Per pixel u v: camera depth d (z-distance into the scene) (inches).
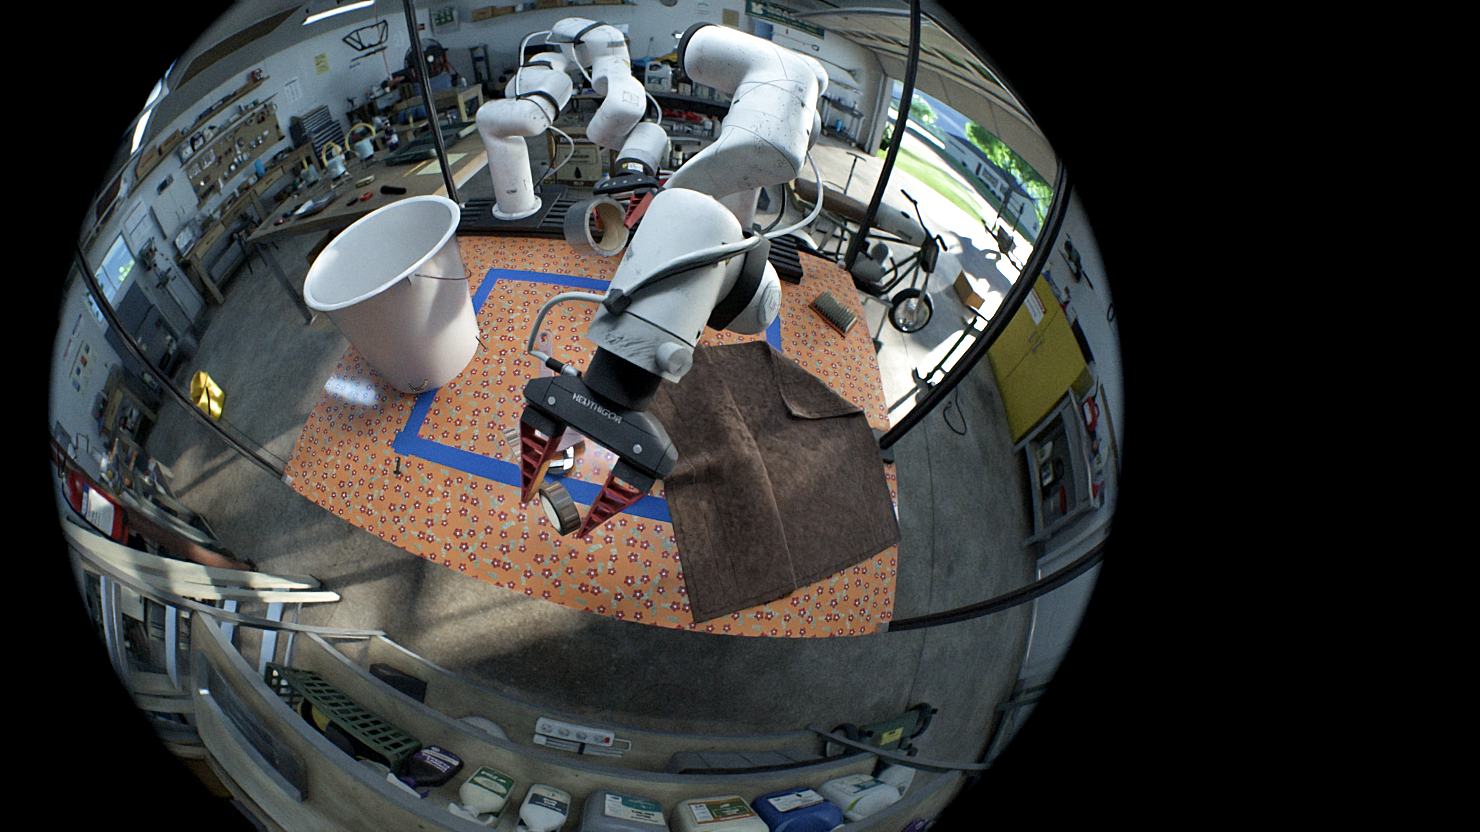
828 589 16.88
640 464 10.27
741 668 40.98
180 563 16.30
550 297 28.89
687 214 8.52
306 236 112.30
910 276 83.79
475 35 165.00
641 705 39.61
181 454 62.15
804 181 52.32
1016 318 47.73
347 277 21.49
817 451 21.19
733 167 10.64
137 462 43.40
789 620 16.36
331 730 17.76
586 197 99.32
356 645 43.31
